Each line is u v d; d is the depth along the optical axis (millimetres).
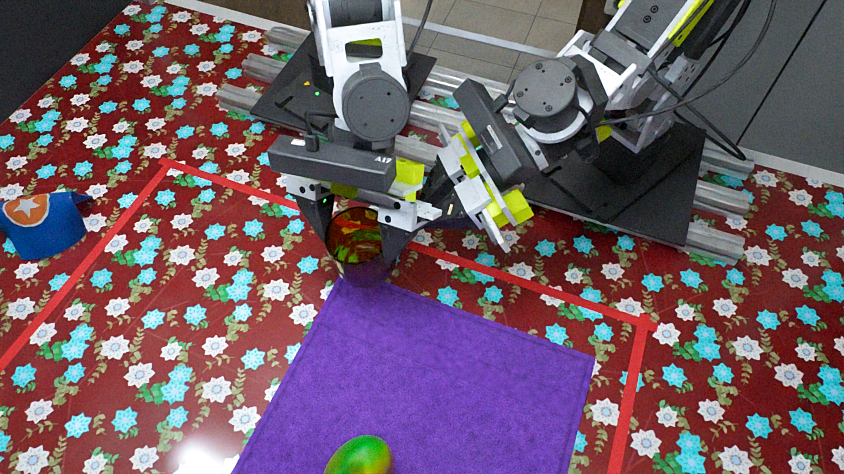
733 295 852
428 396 767
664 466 725
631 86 675
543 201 896
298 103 993
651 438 743
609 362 797
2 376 785
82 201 940
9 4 977
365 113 574
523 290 855
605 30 689
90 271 871
